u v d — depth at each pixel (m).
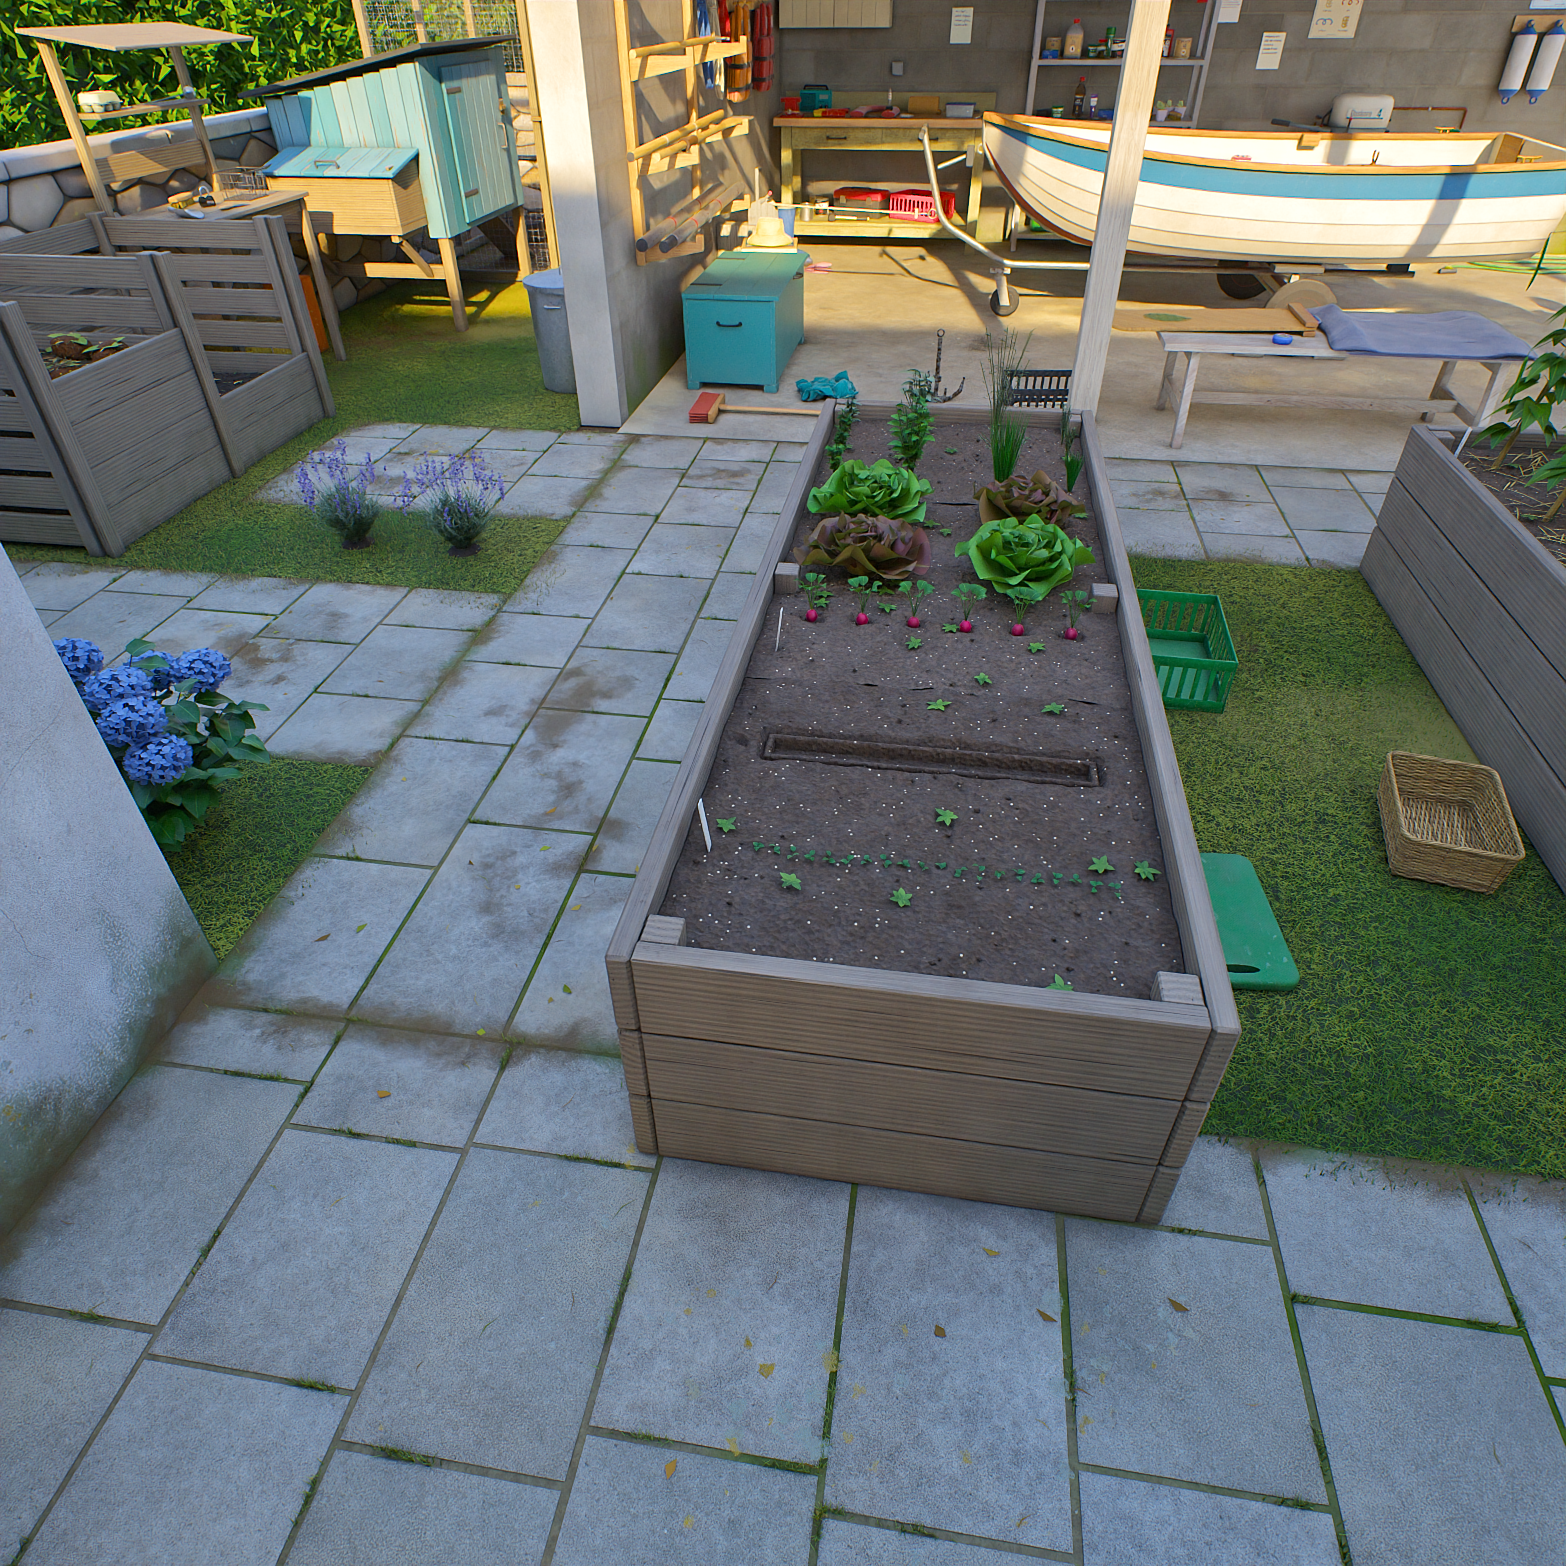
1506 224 5.209
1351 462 4.388
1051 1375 1.513
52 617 3.369
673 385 5.296
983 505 2.679
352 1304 1.601
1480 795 2.488
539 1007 2.065
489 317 6.421
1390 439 4.606
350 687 3.019
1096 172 5.433
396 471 4.373
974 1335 1.558
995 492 2.679
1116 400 5.062
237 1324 1.578
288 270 4.527
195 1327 1.575
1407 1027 2.013
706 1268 1.642
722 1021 1.535
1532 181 5.059
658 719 2.877
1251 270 5.979
